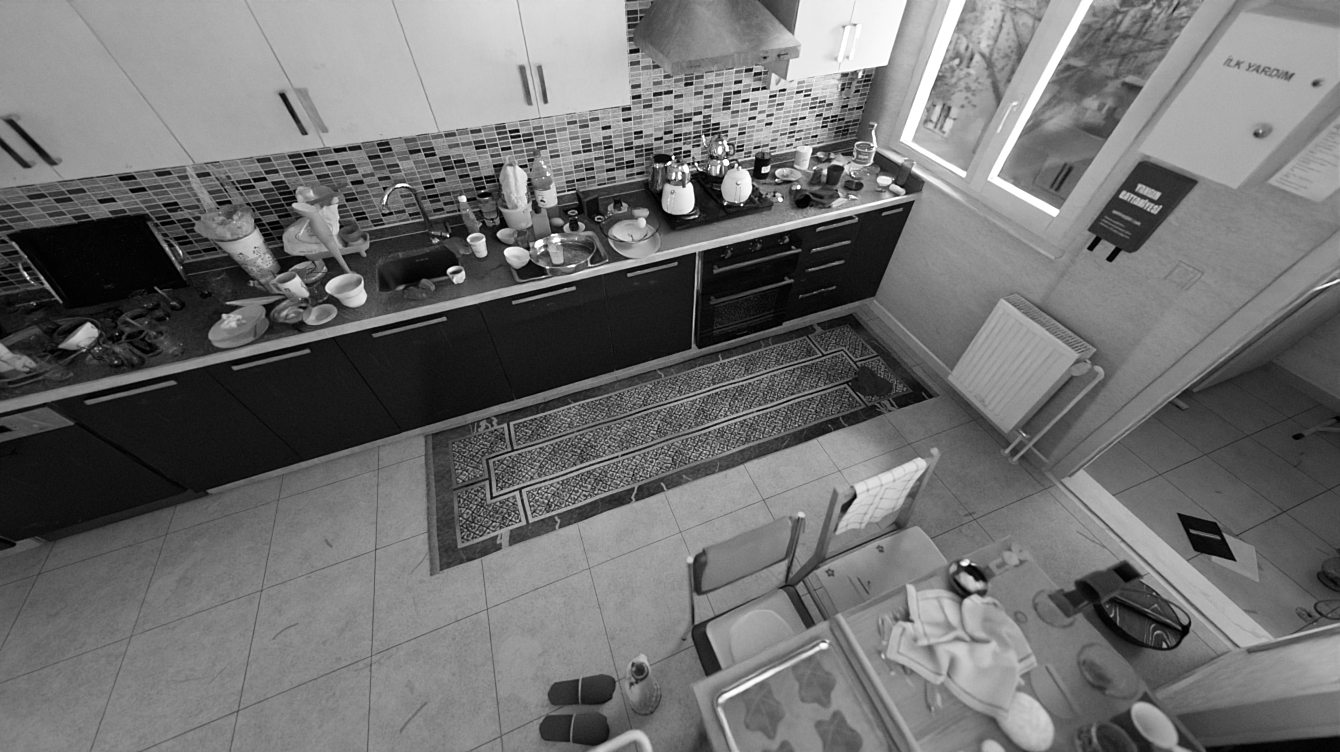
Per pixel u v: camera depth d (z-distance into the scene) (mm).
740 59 2000
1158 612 1987
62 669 1967
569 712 1839
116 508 2249
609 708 1847
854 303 3382
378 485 2482
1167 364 1908
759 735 1198
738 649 1582
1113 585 1242
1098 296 2060
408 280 2465
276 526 2343
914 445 2629
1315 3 1389
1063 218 2110
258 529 2334
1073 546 2262
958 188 2550
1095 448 2275
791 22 2158
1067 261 2133
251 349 1917
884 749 1180
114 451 2050
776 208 2616
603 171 2624
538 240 2416
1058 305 2218
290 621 2063
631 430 2693
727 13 2006
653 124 2547
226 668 1954
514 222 2443
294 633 2032
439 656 1967
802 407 2798
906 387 2898
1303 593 2139
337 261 2299
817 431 2684
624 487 2456
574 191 2639
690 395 2861
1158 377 1975
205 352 1895
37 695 1912
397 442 2657
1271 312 1642
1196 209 1712
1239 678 1599
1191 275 1766
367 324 2022
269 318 2027
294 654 1981
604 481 2480
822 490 2448
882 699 1226
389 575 2181
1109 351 2079
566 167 2534
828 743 1188
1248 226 1612
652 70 2361
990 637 1324
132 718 1856
